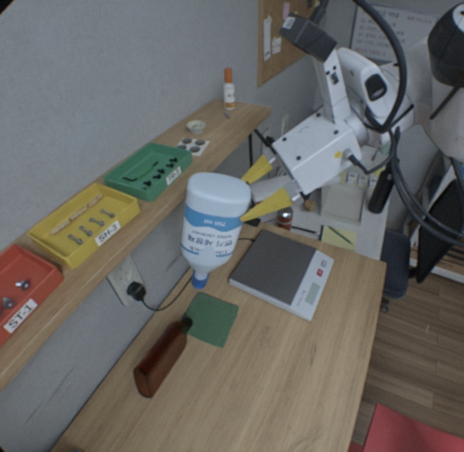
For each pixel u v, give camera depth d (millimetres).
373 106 293
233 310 783
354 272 876
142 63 490
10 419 430
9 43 282
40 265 335
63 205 390
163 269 787
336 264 900
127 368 674
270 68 993
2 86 297
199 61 637
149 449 548
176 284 886
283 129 1365
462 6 184
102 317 611
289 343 718
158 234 713
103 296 595
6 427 421
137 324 751
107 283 595
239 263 909
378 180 1150
